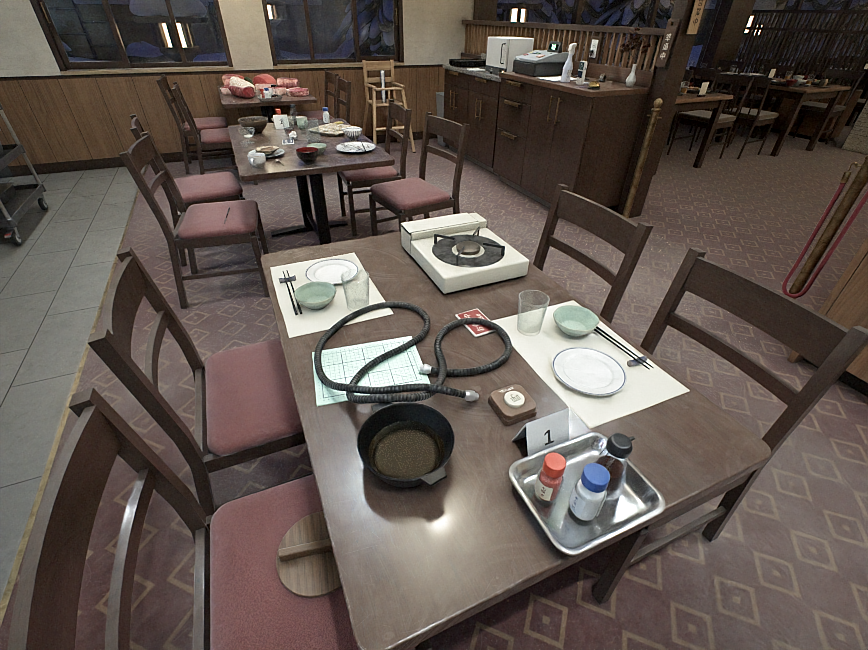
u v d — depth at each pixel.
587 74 3.557
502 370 0.968
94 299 2.489
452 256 1.278
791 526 1.433
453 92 4.745
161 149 4.615
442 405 0.880
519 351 1.023
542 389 0.921
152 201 2.071
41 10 3.758
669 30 2.843
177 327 1.319
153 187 2.191
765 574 1.309
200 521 0.975
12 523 1.407
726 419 0.859
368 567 0.622
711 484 0.740
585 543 0.647
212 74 4.443
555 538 0.628
